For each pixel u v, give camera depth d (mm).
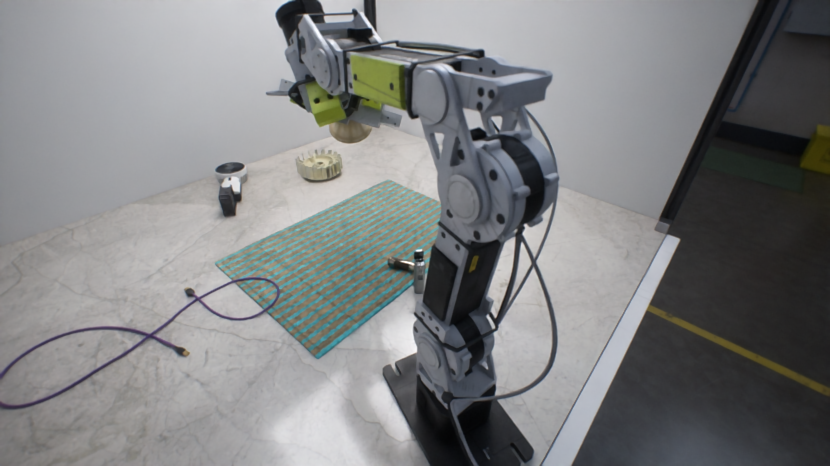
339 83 423
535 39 1010
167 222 921
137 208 967
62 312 682
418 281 730
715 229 2513
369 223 937
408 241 882
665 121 898
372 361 619
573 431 539
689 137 881
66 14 770
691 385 1556
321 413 545
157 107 951
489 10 1056
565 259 852
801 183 3105
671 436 1382
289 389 574
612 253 875
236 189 999
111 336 643
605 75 939
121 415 534
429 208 1004
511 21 1031
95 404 546
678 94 861
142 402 550
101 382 574
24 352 607
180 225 912
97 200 930
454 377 447
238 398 560
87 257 806
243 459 492
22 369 587
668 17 816
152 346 629
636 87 907
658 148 931
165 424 526
